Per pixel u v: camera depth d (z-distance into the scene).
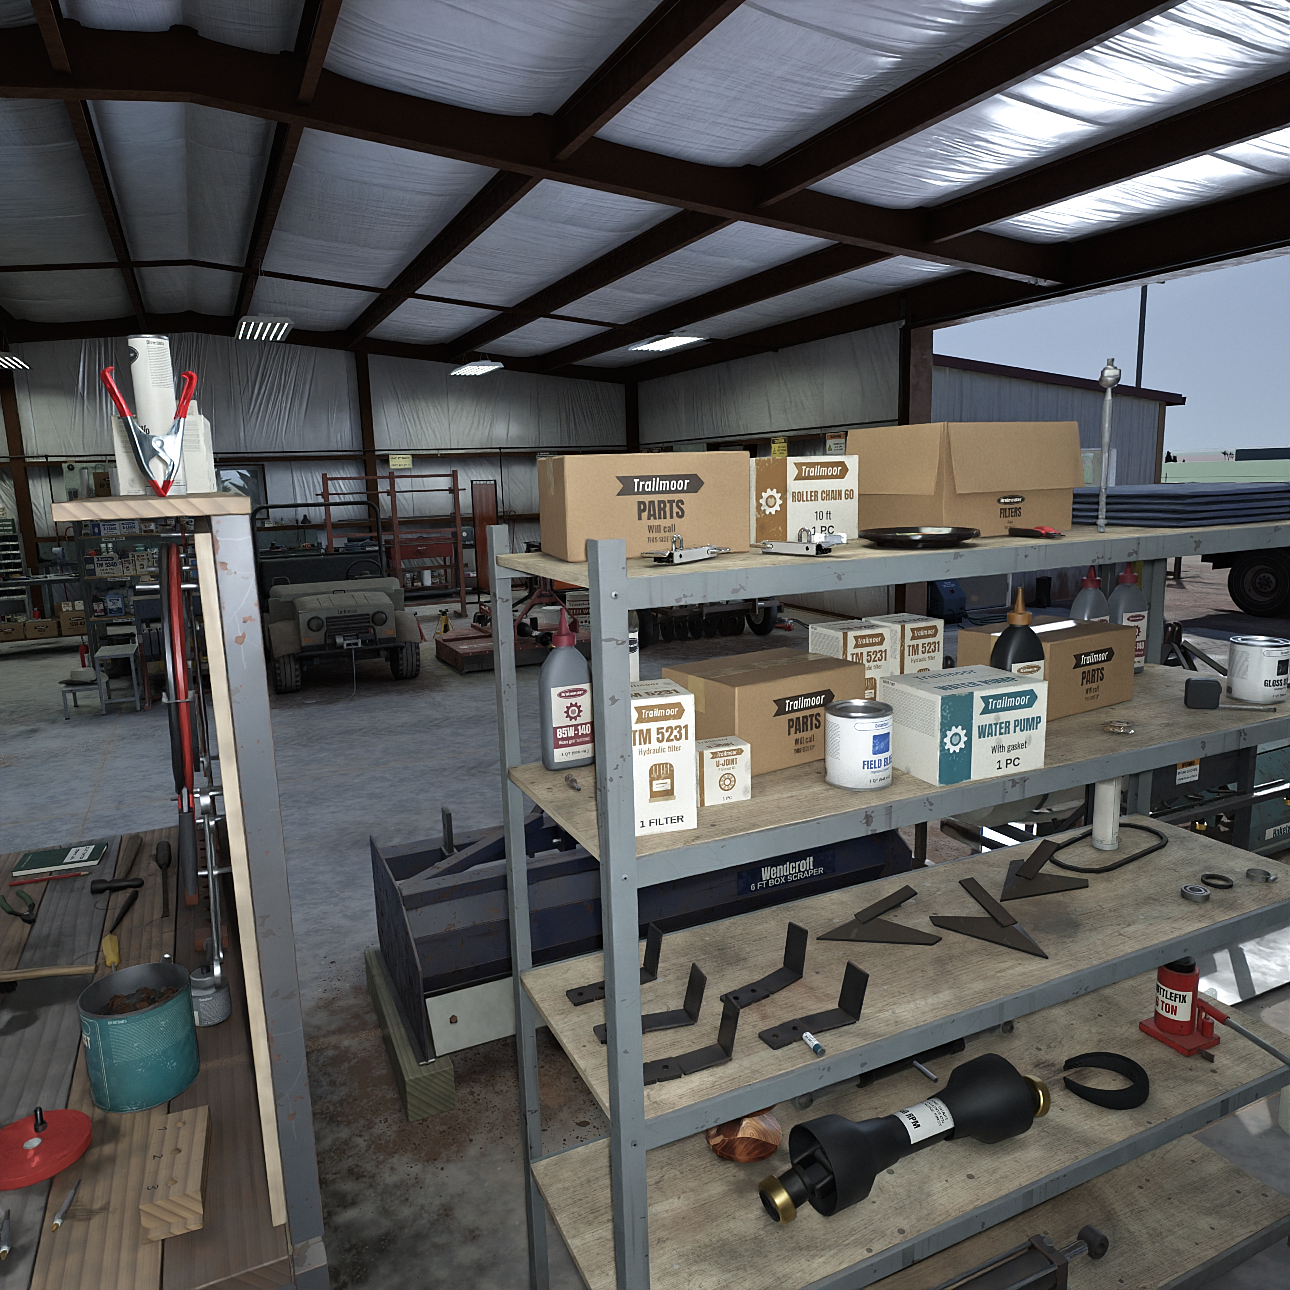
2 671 9.804
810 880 3.438
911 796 1.469
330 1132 2.690
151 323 12.897
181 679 1.178
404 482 14.843
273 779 1.072
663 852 1.284
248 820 1.067
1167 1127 1.872
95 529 9.394
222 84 5.180
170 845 2.424
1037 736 1.568
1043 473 1.693
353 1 4.599
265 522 13.936
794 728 1.619
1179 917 1.884
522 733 6.811
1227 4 4.149
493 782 5.735
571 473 1.404
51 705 8.174
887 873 3.576
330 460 14.350
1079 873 2.099
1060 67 4.779
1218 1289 2.094
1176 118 5.384
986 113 5.349
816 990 1.662
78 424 12.885
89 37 4.899
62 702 8.277
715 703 1.589
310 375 14.029
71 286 10.466
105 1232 1.196
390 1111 2.771
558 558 1.502
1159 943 1.788
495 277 9.897
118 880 2.208
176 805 5.500
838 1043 1.507
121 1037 1.397
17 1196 1.263
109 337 12.904
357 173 6.944
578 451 15.772
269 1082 1.163
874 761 1.492
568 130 5.862
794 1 4.323
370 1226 2.346
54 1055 1.576
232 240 9.181
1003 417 11.576
